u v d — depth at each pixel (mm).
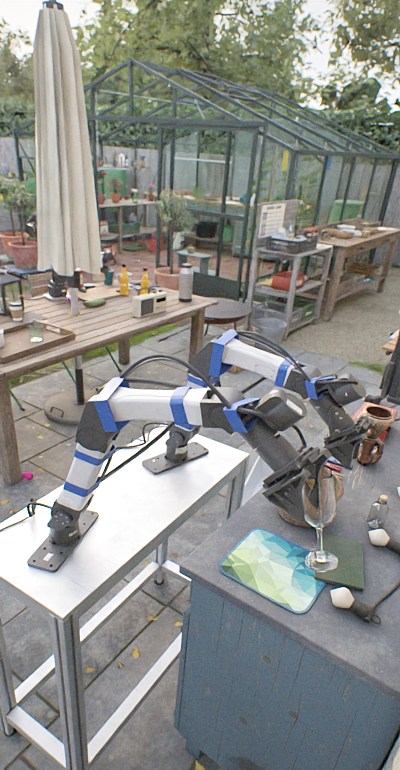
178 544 2229
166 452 1453
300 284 4656
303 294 5407
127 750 1481
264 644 1063
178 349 4352
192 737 1411
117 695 1620
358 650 939
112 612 1754
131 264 7252
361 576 1086
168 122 5182
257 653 1089
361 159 9205
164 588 2008
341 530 1230
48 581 1049
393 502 1341
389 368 527
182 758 1471
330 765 1094
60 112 2336
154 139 11463
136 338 4486
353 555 1142
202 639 1192
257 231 4407
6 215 8141
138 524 1217
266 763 1240
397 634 975
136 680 1666
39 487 2539
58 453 2820
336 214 7044
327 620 993
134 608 1916
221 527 1215
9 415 2355
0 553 1112
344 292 5511
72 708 1140
